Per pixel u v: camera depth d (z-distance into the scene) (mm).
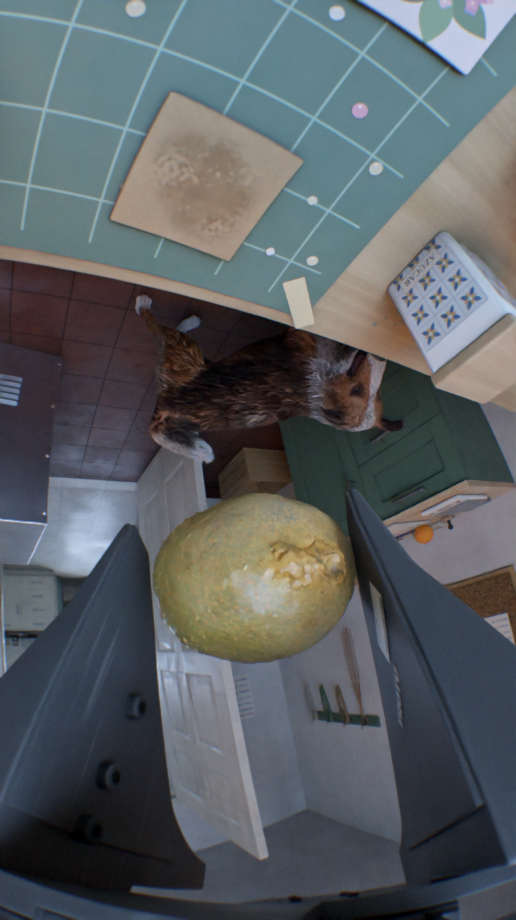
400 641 54
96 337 1273
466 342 244
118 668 70
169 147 174
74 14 92
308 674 2059
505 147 187
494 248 279
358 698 1634
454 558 1381
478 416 1259
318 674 1984
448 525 1304
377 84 151
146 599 90
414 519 1229
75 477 2249
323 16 113
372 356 874
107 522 3126
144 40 116
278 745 2017
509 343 227
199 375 1010
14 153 153
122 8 96
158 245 243
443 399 1147
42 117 139
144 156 176
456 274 249
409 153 196
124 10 97
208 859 1330
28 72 113
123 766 59
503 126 171
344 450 1453
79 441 1883
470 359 241
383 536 70
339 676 1839
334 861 1187
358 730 1647
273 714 2119
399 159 200
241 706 2057
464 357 245
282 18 114
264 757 1936
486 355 237
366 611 81
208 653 78
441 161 201
